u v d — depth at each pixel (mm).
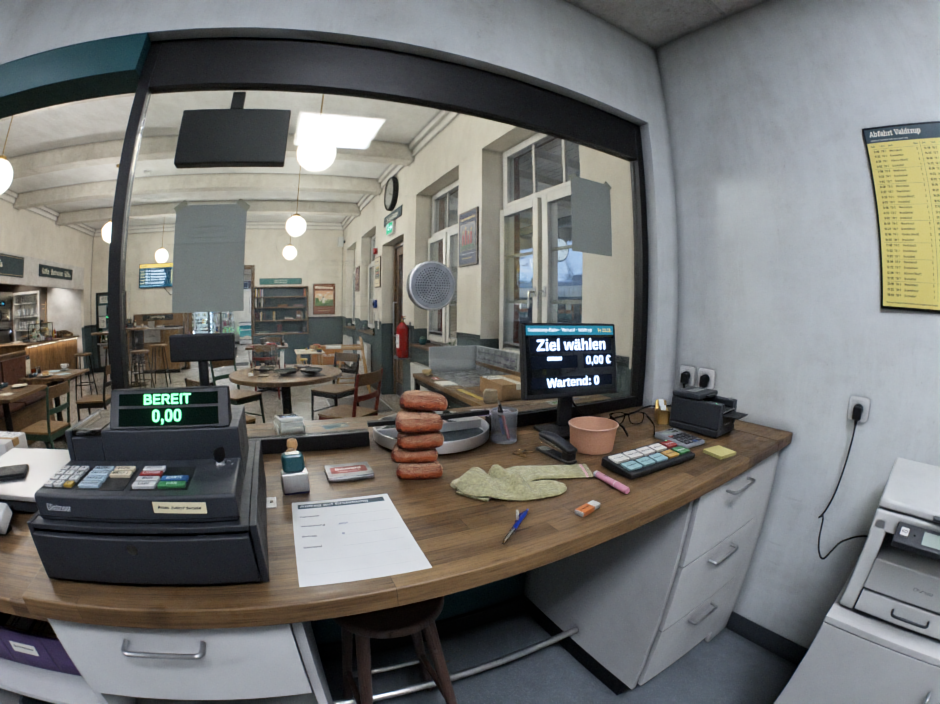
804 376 1115
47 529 363
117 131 2887
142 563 406
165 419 578
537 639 1412
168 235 7551
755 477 1067
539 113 1313
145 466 515
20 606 305
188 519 461
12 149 2171
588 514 760
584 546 689
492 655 1327
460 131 3520
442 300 1236
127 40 647
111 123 2679
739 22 1069
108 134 2873
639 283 1614
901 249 732
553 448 1172
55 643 418
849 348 950
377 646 1313
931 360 664
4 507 468
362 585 531
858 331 917
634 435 1267
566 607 1349
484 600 1532
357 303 7879
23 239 3757
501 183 3280
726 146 1312
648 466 953
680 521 932
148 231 7280
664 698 977
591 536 694
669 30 1334
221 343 717
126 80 720
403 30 1017
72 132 2507
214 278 962
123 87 747
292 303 9064
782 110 1041
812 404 1082
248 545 480
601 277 2077
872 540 542
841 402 976
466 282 3521
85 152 2887
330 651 1229
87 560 361
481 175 3199
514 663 1276
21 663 343
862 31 611
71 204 4598
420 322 4835
